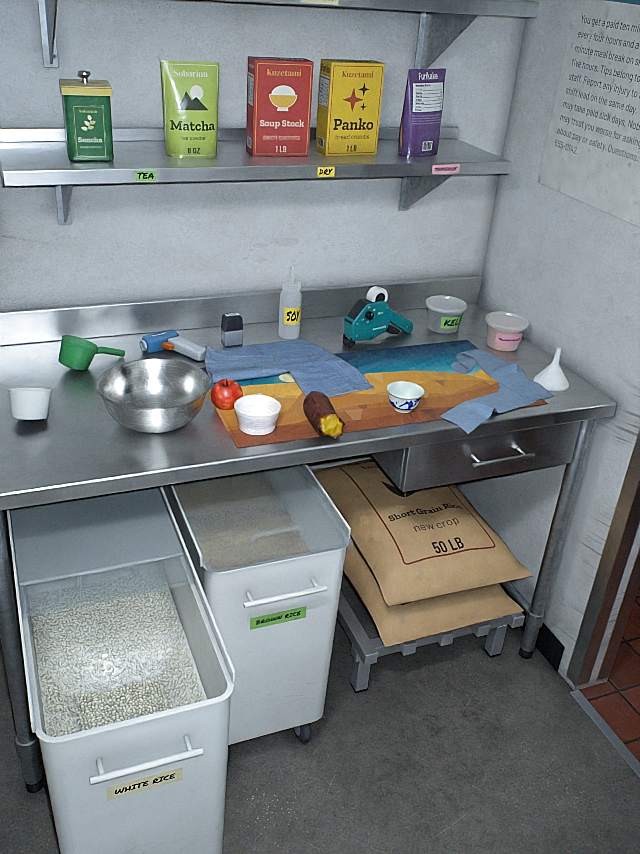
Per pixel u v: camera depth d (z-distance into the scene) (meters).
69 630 1.794
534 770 2.178
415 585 2.178
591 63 2.023
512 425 1.974
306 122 1.944
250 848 1.936
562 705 2.377
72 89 1.706
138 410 1.694
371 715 2.299
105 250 2.123
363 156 2.032
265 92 1.881
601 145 2.026
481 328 2.437
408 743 2.226
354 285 2.421
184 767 1.496
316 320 2.404
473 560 2.240
